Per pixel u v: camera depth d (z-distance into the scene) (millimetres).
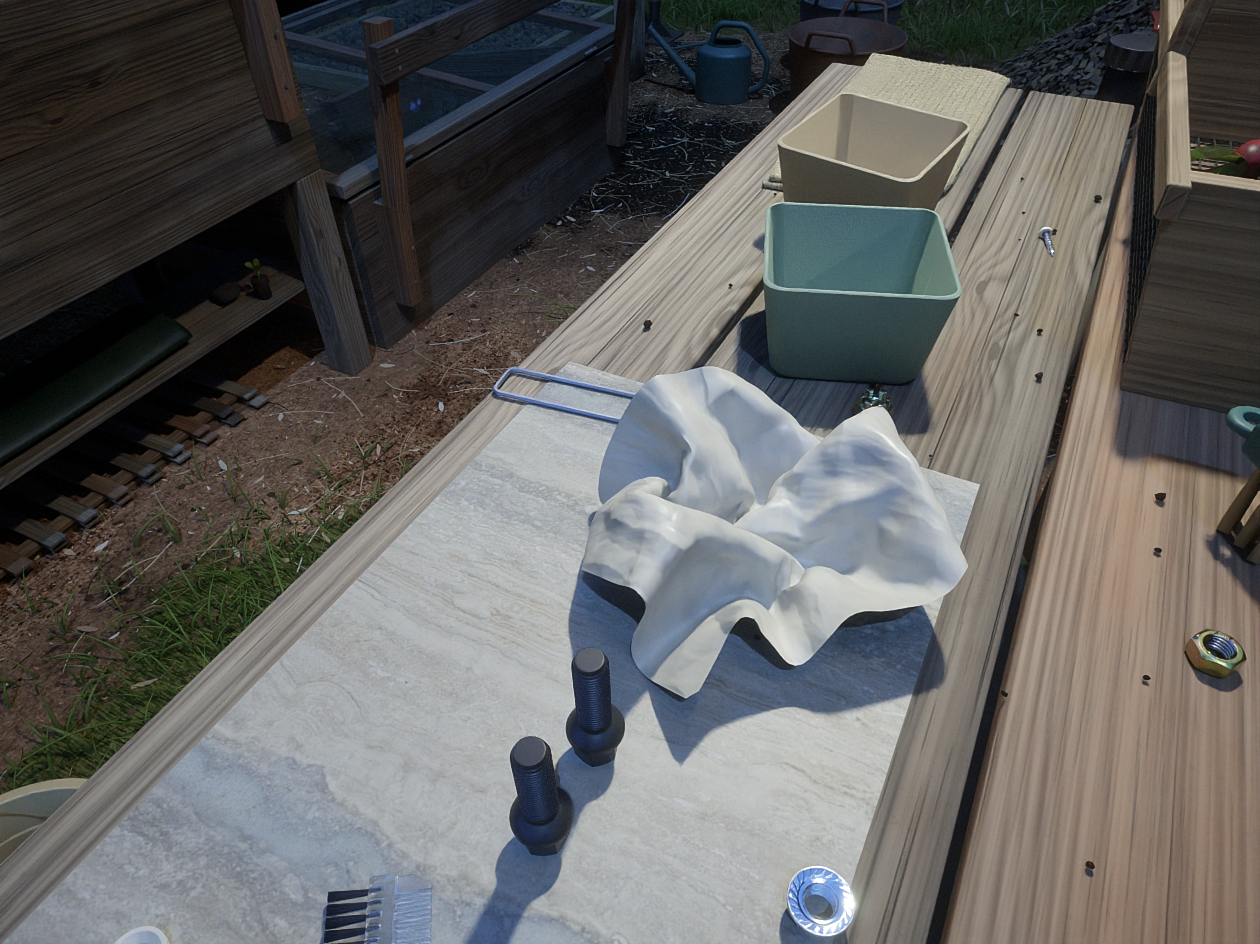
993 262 636
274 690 372
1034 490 459
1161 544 429
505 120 2202
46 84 1220
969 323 577
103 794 339
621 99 2588
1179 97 520
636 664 377
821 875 302
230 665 383
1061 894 307
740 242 663
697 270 632
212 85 1447
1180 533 434
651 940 296
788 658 362
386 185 1812
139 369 1589
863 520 399
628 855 318
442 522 445
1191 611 398
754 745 350
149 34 1328
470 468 475
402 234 1887
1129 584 411
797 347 510
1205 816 327
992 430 495
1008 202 707
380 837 324
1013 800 333
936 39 3738
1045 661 379
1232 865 314
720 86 3169
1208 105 772
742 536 379
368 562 426
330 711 364
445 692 370
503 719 360
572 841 322
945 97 856
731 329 597
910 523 379
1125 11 2456
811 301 482
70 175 1287
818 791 335
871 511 396
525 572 419
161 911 306
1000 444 486
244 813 331
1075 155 773
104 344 1607
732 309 593
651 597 347
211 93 1450
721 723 357
